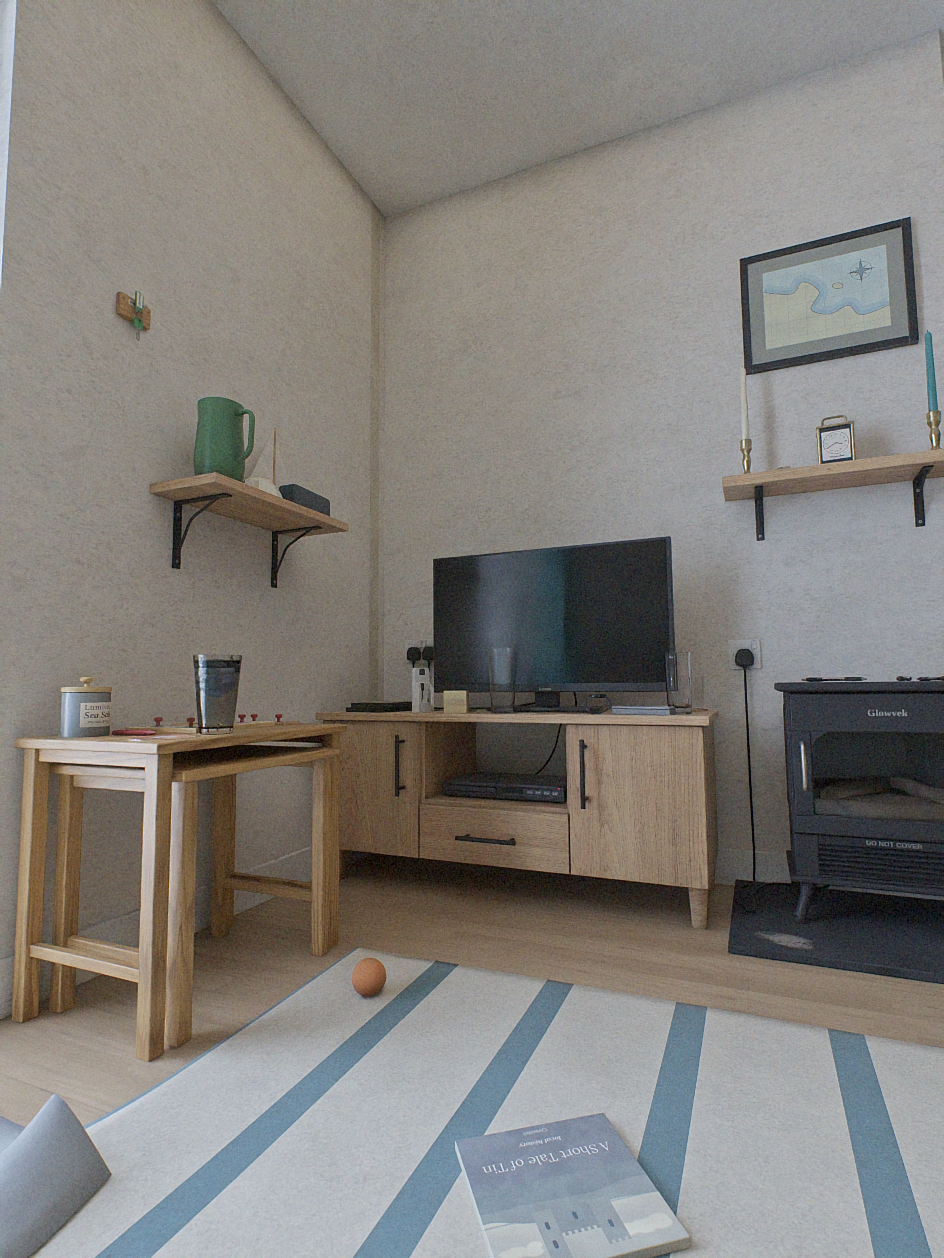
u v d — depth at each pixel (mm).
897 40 1847
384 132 2137
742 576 1912
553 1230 666
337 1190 736
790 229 1930
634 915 1617
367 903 1725
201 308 1644
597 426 2122
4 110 1236
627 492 2067
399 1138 820
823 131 1914
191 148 1635
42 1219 678
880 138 1852
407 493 2392
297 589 1944
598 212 2175
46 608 1252
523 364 2244
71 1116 767
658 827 1547
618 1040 1040
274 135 1934
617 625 1809
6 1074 973
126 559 1416
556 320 2207
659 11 1761
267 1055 1007
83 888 1296
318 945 1388
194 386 1612
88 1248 662
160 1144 811
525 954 1389
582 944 1440
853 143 1879
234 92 1786
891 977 1265
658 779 1555
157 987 1019
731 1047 1017
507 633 1937
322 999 1185
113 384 1405
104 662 1358
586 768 1626
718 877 1864
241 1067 976
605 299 2143
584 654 1840
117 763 1083
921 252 1790
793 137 1946
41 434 1257
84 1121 866
